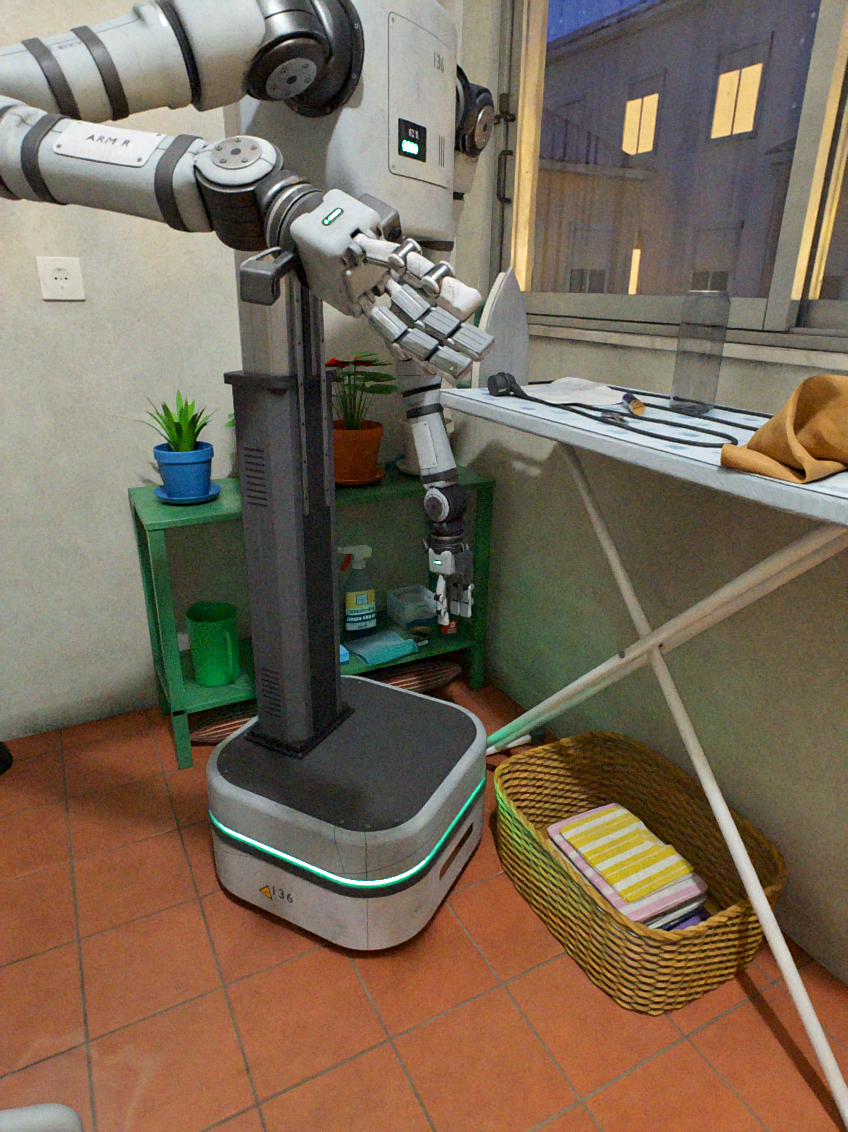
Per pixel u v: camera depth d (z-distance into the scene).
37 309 1.490
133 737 1.770
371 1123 0.966
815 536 0.810
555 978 1.174
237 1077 1.019
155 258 1.560
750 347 1.136
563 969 1.190
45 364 1.529
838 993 1.158
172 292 1.597
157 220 0.587
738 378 1.176
